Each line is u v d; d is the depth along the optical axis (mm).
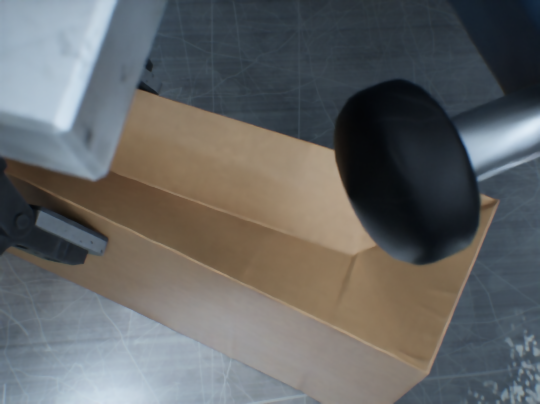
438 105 180
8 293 422
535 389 421
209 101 468
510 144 193
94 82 130
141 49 147
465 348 426
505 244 448
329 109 471
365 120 182
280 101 471
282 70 478
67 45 126
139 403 407
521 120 193
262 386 413
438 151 175
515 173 463
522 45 204
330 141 463
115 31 133
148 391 409
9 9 128
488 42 217
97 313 421
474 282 439
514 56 209
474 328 430
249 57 480
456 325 430
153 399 408
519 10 200
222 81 473
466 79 483
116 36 134
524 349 428
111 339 417
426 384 418
